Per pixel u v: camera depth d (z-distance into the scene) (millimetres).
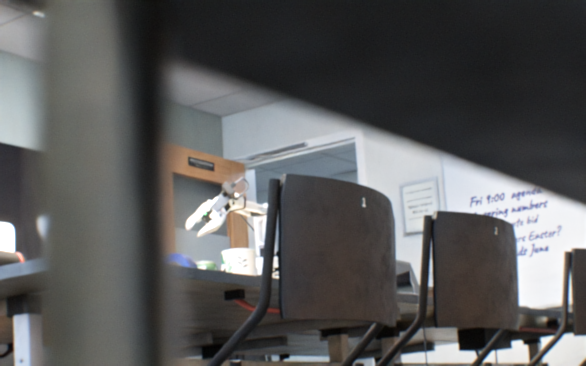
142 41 193
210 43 245
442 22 241
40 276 187
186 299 2540
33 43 5700
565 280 3195
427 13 235
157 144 191
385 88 287
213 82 6582
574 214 5736
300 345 4214
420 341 4476
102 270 181
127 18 193
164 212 191
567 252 3210
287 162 8687
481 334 3965
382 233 2225
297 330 3199
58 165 186
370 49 256
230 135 7249
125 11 193
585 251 3243
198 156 6723
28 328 2193
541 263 5808
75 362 177
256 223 2991
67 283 181
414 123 322
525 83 289
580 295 3196
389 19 237
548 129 339
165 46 201
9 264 2202
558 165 390
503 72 279
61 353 179
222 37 241
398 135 335
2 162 5541
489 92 296
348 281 2080
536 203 5877
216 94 6820
